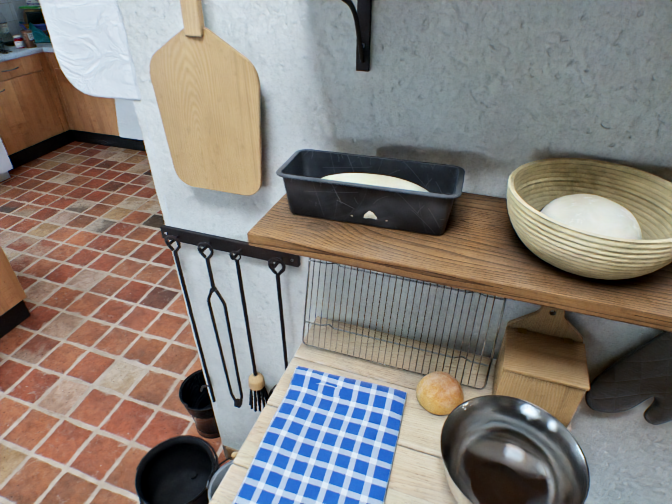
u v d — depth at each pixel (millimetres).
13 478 1641
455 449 774
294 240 674
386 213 680
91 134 4334
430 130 768
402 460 791
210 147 890
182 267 1188
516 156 743
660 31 587
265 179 943
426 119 761
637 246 505
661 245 505
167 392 1965
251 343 1197
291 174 734
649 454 993
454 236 681
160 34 839
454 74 707
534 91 681
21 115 3843
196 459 1632
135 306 2432
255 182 897
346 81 772
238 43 797
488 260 630
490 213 737
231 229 1051
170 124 894
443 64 705
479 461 780
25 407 1898
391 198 660
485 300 921
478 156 764
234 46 803
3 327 2232
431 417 862
